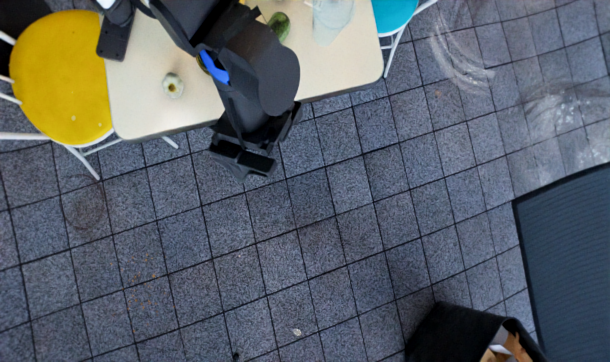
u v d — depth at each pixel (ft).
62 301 4.489
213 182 4.932
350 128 5.320
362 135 5.345
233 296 4.868
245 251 4.937
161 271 4.737
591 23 6.223
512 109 5.827
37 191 4.533
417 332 5.169
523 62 5.944
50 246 4.513
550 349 5.615
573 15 6.186
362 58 2.794
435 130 5.556
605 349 5.762
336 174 5.233
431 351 4.562
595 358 5.724
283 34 2.544
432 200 5.456
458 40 5.740
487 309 5.494
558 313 5.692
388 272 5.258
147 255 4.721
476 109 5.702
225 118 1.454
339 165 5.251
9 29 4.501
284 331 4.948
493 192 5.647
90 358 4.502
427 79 5.589
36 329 4.420
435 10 5.709
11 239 4.449
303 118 5.211
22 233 4.471
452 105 5.631
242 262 4.920
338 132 5.285
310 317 5.021
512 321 3.877
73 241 4.568
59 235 4.542
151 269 4.717
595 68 6.179
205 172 4.924
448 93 5.634
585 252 5.863
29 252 4.467
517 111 5.843
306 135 5.200
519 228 5.674
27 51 3.262
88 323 4.525
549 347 5.618
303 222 5.100
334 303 5.091
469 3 5.837
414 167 5.446
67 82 3.296
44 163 4.572
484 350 3.693
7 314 4.391
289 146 5.146
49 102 3.258
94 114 3.323
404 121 5.473
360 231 5.231
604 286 5.861
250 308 4.894
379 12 3.890
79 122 3.294
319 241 5.120
